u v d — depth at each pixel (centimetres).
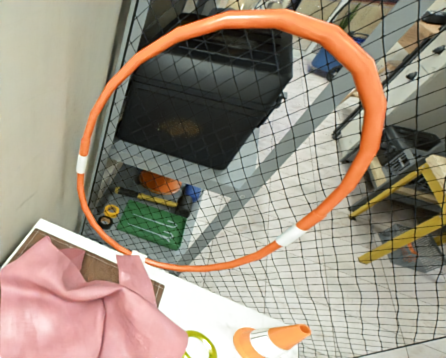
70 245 48.1
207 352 37.1
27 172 42.7
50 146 46.5
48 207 60.1
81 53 41.7
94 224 64.0
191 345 37.6
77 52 40.4
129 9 46.8
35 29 29.2
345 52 26.4
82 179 55.9
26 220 51.4
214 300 42.1
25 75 31.2
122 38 55.7
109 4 43.1
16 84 30.4
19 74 30.1
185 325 39.4
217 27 29.7
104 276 44.2
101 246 48.3
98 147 69.6
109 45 50.8
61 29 33.8
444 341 121.2
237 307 41.5
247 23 28.4
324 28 26.1
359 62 26.5
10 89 29.8
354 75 27.4
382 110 28.0
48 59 34.1
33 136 39.3
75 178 69.8
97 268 45.2
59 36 34.1
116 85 39.3
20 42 27.9
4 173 36.5
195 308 41.2
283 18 26.9
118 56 58.4
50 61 34.7
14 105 31.8
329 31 26.1
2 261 49.5
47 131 42.8
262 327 39.5
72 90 44.6
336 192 35.3
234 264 51.6
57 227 50.9
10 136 33.9
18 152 37.4
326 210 37.1
